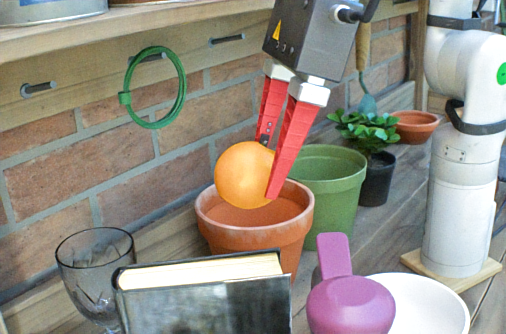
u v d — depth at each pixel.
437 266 0.679
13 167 0.529
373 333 0.222
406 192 0.957
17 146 0.527
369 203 0.906
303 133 0.336
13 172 0.528
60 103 0.519
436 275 0.682
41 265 0.578
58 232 0.591
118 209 0.662
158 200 0.719
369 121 0.951
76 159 0.593
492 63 0.556
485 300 0.637
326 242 0.331
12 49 0.323
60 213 0.590
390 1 1.137
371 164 0.925
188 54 0.657
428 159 1.133
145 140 0.677
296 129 0.334
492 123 0.590
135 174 0.677
